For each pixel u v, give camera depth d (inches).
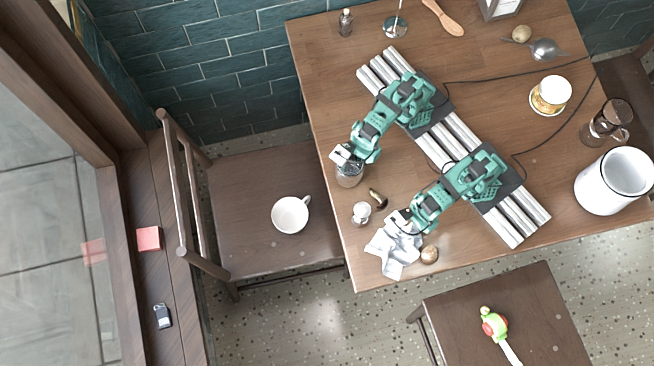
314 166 76.45
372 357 87.17
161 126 87.56
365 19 69.53
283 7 67.52
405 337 87.99
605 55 101.37
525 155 64.69
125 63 70.25
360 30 69.11
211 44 70.85
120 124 66.39
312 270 90.84
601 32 93.71
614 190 56.94
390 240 61.31
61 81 56.22
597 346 87.68
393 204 63.10
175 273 68.74
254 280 90.40
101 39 63.76
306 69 67.67
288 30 69.10
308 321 88.64
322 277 90.53
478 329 70.58
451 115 64.77
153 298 67.92
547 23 69.34
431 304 71.41
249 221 74.35
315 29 69.14
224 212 74.68
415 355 87.25
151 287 68.28
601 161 57.81
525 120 65.87
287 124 96.50
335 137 65.29
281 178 75.98
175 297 67.96
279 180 75.90
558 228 62.36
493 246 61.80
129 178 72.05
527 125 65.70
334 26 69.26
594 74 67.46
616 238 92.31
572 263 91.19
